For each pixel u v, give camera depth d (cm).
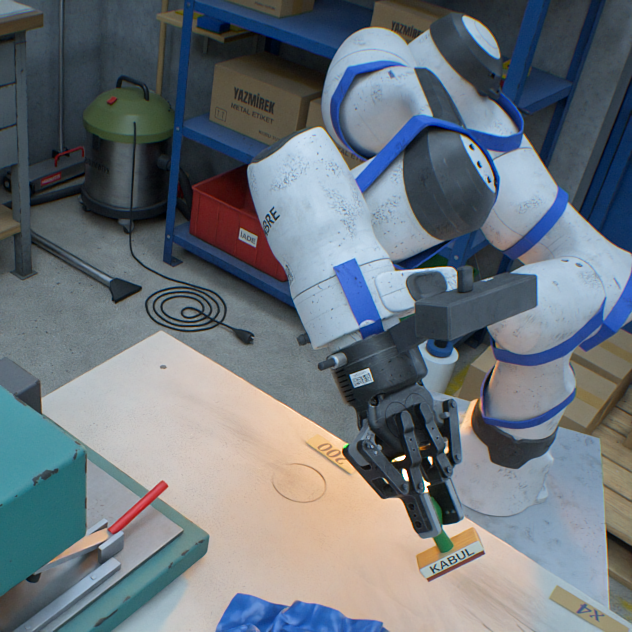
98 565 80.5
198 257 291.1
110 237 295.8
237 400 106.5
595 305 96.7
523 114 189.6
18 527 65.5
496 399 111.7
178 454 98.7
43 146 322.7
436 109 73.6
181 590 85.0
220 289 277.9
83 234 295.8
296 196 66.2
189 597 84.5
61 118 309.8
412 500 69.1
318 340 69.0
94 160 282.7
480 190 67.8
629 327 251.9
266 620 81.6
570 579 113.6
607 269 98.4
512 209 100.3
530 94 195.4
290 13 220.1
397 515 94.8
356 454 67.1
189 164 316.7
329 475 98.4
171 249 281.2
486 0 212.0
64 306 263.7
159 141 276.7
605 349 217.6
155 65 302.0
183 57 235.9
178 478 96.0
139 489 88.7
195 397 106.2
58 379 238.5
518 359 100.8
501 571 90.2
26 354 245.2
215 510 93.0
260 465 98.6
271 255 259.1
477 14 215.8
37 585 78.2
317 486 97.0
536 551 116.8
